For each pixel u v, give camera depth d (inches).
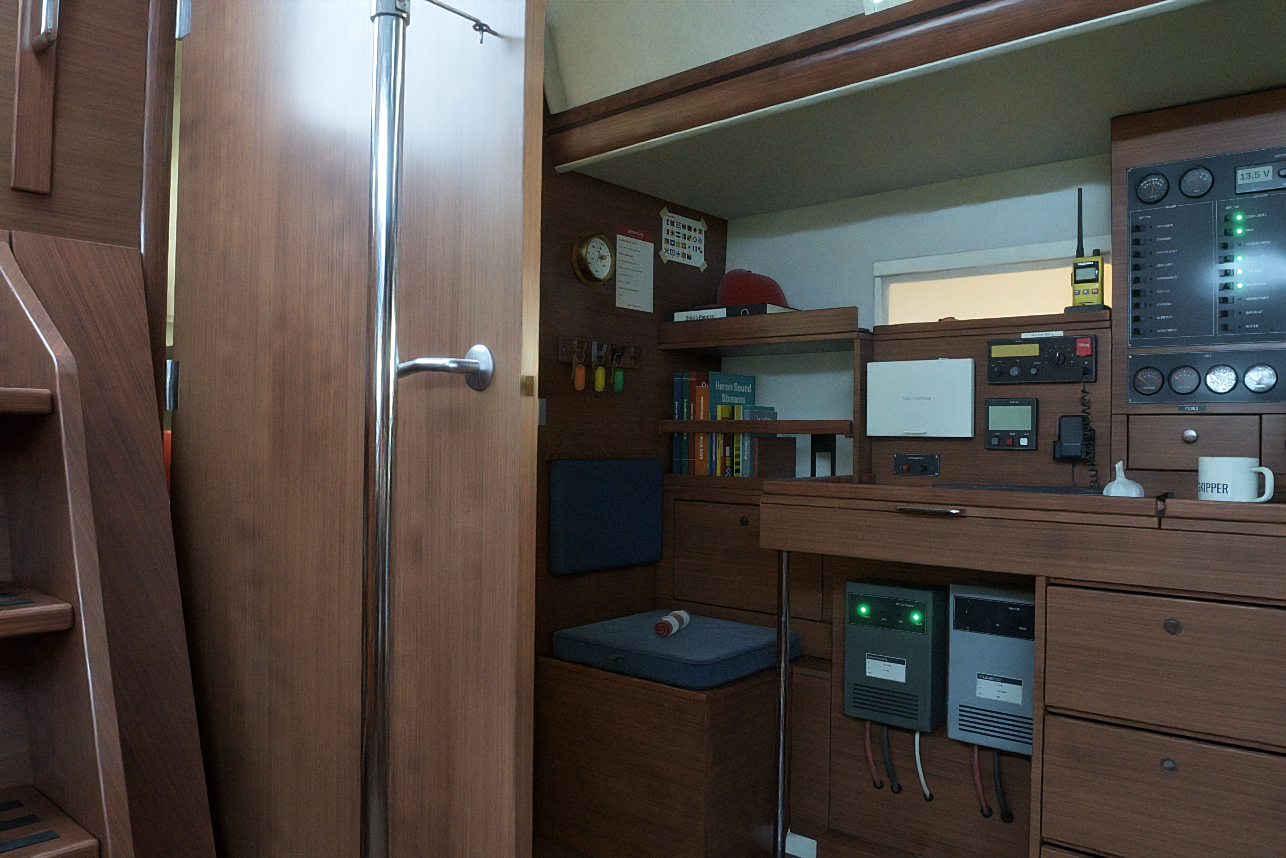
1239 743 51.32
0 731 44.38
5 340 48.17
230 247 53.35
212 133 55.21
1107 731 55.21
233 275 53.04
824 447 91.42
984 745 68.28
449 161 40.48
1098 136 77.89
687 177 90.86
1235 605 51.10
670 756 75.08
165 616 51.96
